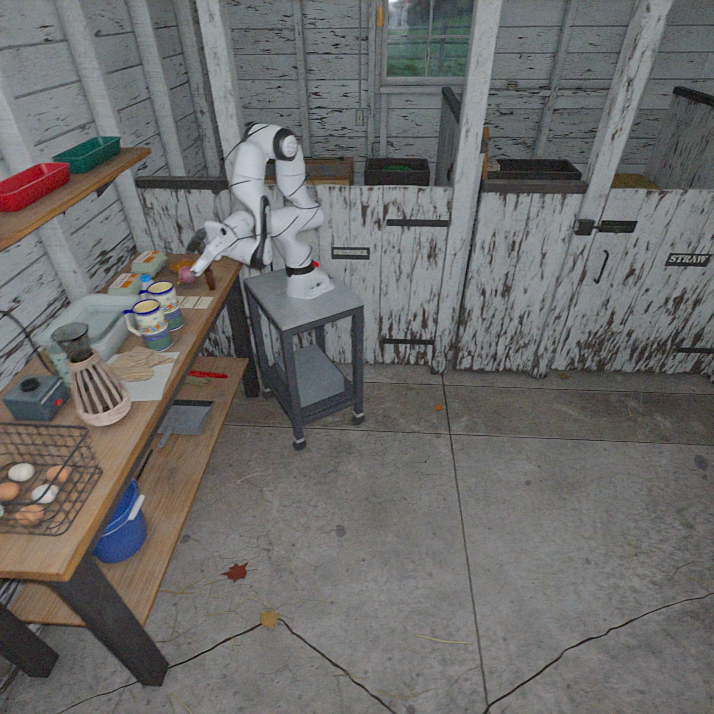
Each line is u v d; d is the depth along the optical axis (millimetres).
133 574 1532
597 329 2505
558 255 2284
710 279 2279
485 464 2245
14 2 1576
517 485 2147
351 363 2876
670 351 2564
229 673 1559
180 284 1960
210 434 2022
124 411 1312
